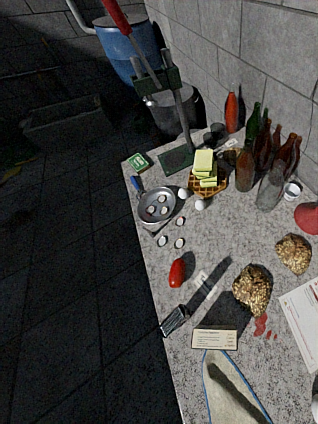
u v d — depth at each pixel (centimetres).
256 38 66.4
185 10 109.4
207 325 44.8
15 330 100.6
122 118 235.9
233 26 75.2
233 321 47.6
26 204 152.9
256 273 52.6
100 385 87.3
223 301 50.4
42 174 174.5
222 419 36.9
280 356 43.3
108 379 88.6
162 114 134.4
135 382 87.9
